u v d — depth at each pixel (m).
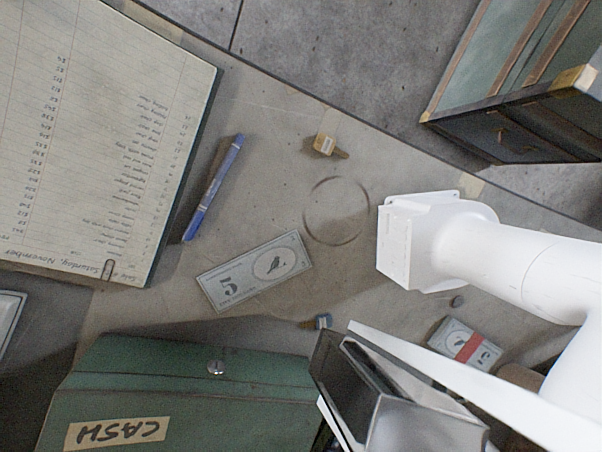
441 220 0.328
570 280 0.217
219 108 0.307
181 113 0.286
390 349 0.068
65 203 0.282
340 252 0.392
